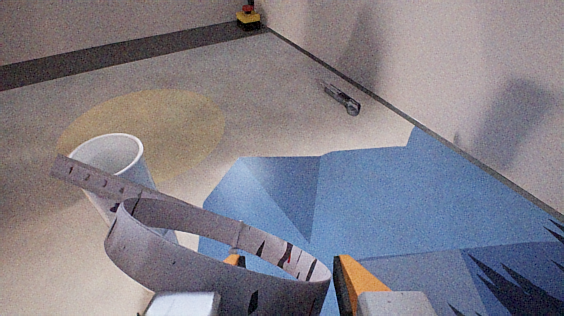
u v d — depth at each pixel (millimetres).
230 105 748
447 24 579
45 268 424
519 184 572
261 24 1181
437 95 654
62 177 155
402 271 439
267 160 606
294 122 703
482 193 557
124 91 783
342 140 660
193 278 73
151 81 825
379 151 636
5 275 414
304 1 920
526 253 466
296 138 660
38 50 906
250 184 557
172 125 681
